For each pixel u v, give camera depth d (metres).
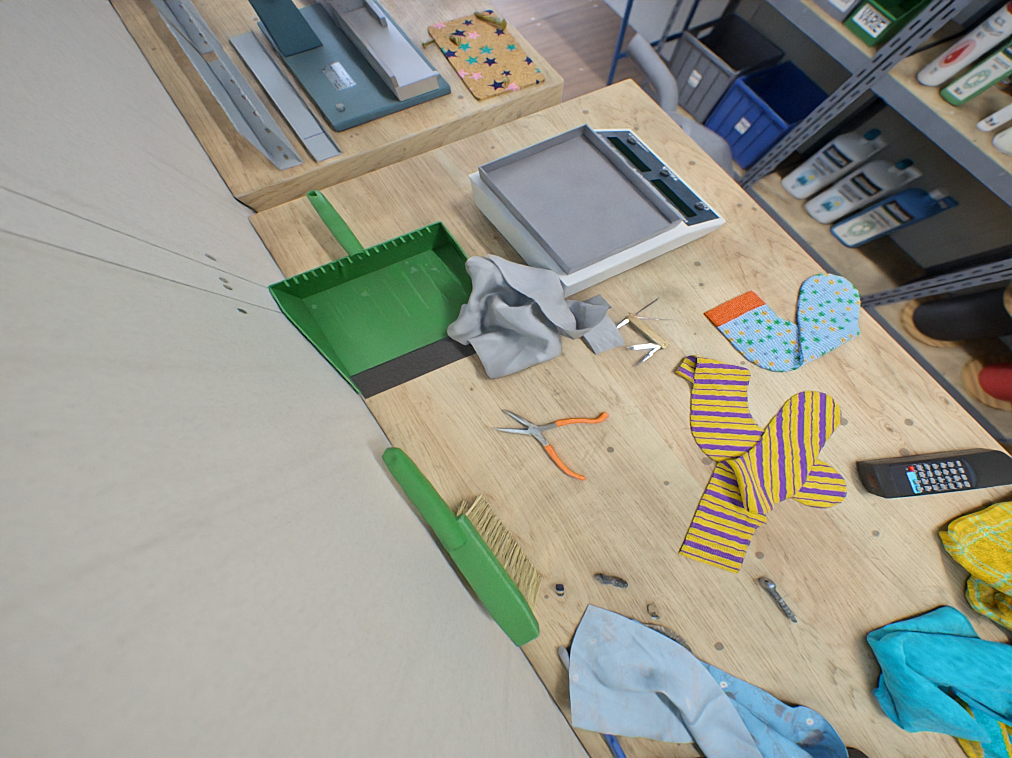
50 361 0.124
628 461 0.314
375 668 0.158
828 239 1.228
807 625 0.285
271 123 0.357
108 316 0.156
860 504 0.305
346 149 0.387
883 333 0.339
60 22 0.294
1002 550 0.282
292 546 0.162
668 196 0.316
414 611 0.206
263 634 0.127
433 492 0.248
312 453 0.218
